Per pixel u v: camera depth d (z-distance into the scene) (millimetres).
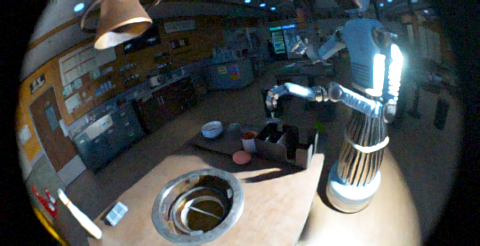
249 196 537
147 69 3555
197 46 4878
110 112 2395
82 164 2179
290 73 2061
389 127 1527
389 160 1112
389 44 373
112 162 2385
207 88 5305
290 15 7114
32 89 793
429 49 2184
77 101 1915
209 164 754
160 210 530
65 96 1637
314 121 2219
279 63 7612
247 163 705
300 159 567
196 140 987
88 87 2267
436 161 608
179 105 3757
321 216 970
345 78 3682
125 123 2671
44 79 1114
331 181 1008
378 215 718
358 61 634
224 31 9627
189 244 382
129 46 2930
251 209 484
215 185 719
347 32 622
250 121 2688
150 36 3359
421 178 660
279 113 2570
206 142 940
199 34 4874
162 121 3383
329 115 2053
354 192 824
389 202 747
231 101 3833
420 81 939
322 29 6636
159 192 624
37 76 886
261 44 8579
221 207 635
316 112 2440
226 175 659
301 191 497
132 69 3198
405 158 997
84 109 2228
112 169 2158
